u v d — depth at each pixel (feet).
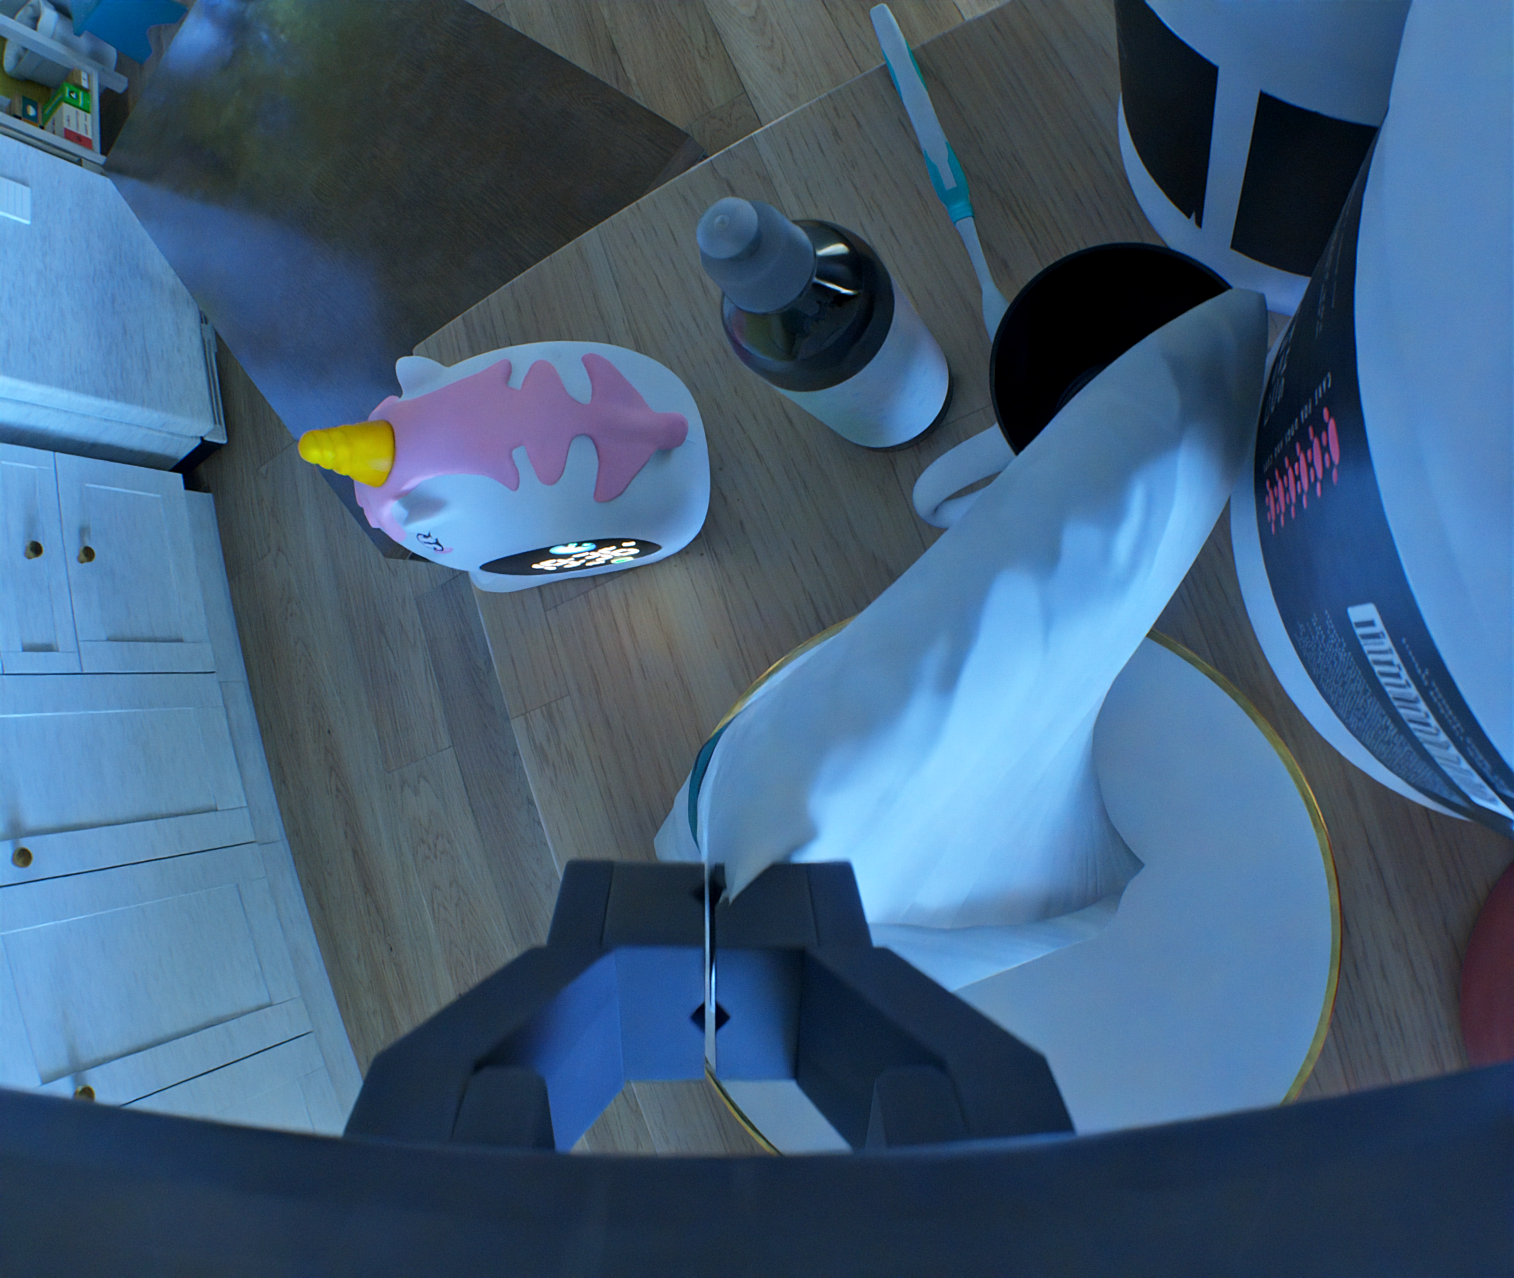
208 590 5.918
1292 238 0.805
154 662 5.111
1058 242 1.140
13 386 4.420
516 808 4.987
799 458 1.283
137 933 4.393
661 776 1.359
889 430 1.112
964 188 1.153
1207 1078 1.003
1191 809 1.036
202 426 5.682
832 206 1.269
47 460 4.806
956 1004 0.237
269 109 3.990
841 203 1.264
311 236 3.776
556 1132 0.249
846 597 1.252
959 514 1.096
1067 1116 0.194
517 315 1.490
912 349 0.980
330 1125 4.936
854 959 0.259
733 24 4.566
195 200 4.209
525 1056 0.230
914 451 1.217
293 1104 4.806
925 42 1.215
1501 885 0.880
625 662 1.388
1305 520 0.454
